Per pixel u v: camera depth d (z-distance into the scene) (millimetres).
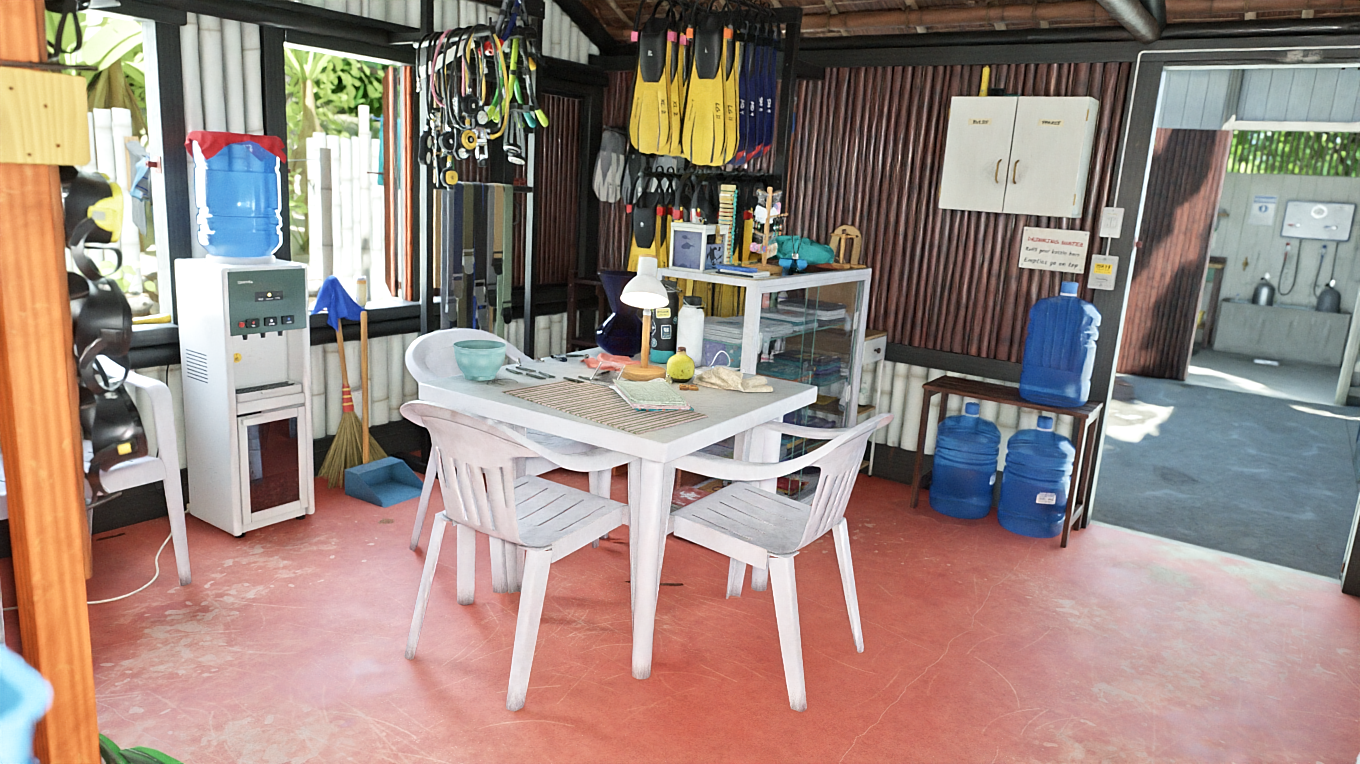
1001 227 3882
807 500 3775
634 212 3928
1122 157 3563
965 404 3903
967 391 3776
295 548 3182
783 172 4069
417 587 2947
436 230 4334
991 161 3681
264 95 3433
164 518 3369
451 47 3604
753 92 3874
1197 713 2494
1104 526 3905
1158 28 3382
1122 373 7524
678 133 3891
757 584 3069
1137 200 3563
